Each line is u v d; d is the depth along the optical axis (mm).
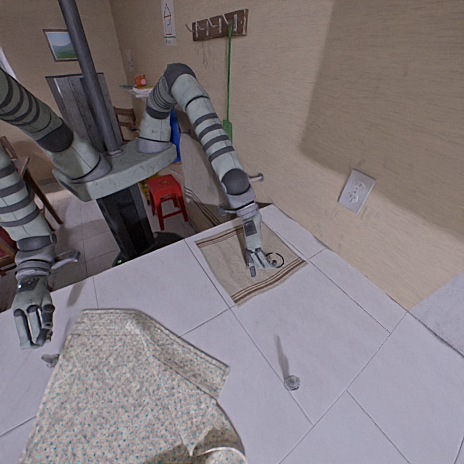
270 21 550
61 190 2560
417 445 315
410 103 367
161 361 399
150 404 353
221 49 776
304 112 582
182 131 1457
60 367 373
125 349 425
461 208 357
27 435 305
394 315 507
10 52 1796
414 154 393
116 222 1165
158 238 1596
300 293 557
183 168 1373
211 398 359
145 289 547
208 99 523
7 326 441
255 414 353
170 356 416
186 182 1415
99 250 1805
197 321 489
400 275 506
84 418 329
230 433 321
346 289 568
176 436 321
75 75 718
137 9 1372
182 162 1354
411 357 428
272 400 370
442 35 296
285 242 705
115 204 1109
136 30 1549
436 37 302
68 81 700
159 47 1279
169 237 1610
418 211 423
